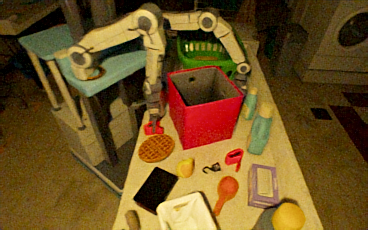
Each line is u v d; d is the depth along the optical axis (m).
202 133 1.023
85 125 1.427
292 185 0.890
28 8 2.465
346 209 1.717
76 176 1.841
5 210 1.607
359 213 1.696
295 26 2.834
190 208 0.748
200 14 0.982
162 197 0.854
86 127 1.425
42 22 3.546
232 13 5.094
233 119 1.030
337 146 2.201
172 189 0.908
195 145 1.072
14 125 2.239
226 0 3.704
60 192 1.730
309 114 2.549
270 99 1.262
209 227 0.681
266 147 1.101
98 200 1.696
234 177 0.968
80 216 1.601
